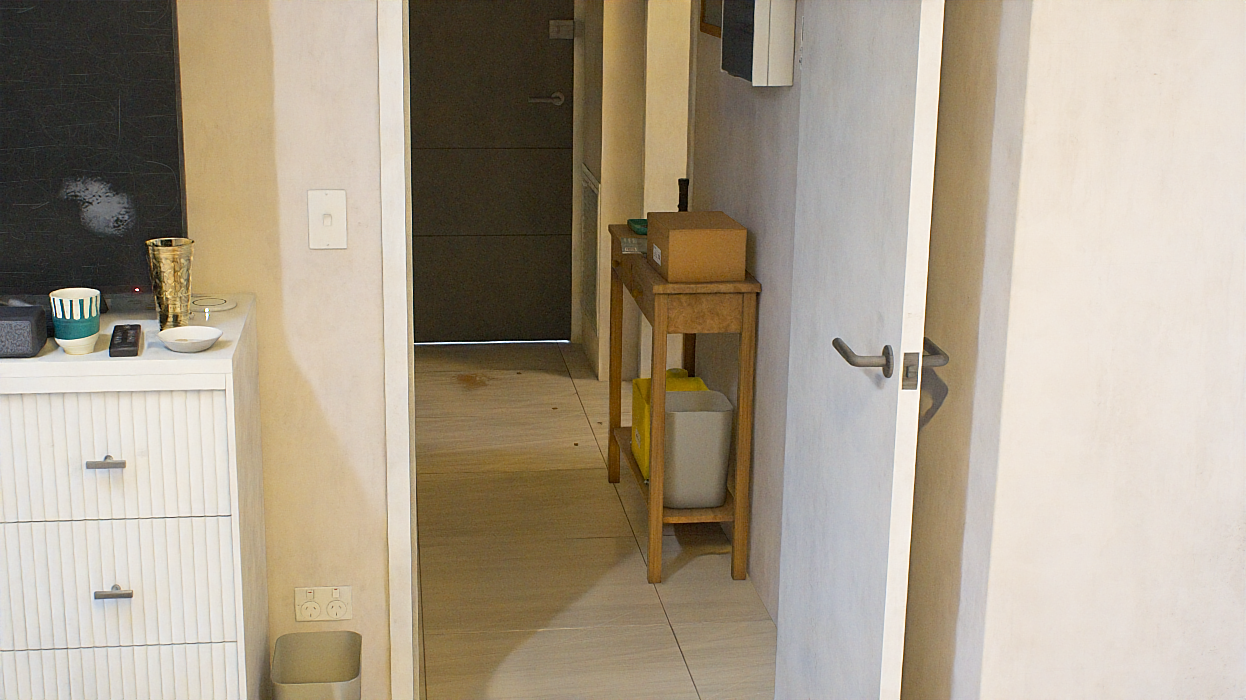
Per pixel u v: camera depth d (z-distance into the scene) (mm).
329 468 3307
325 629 3391
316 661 3320
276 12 3074
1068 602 2593
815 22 3094
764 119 4053
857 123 2782
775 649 3898
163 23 2768
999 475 2521
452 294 6616
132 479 2734
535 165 6533
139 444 2721
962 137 2646
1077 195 2426
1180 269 2478
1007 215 2458
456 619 4035
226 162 3129
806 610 3222
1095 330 2484
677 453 4261
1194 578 2614
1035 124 2390
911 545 2948
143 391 2701
